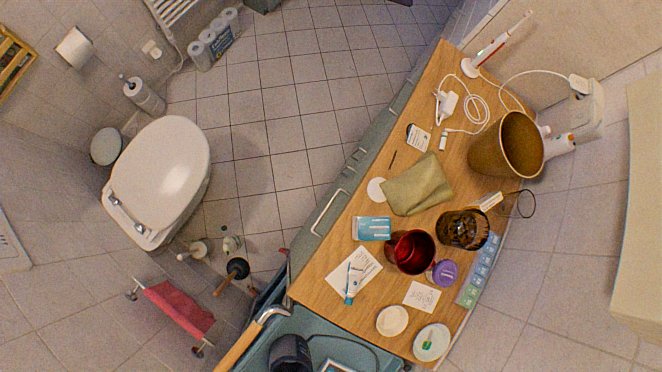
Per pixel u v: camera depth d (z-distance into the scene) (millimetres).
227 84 1523
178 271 893
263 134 1438
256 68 1570
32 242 402
